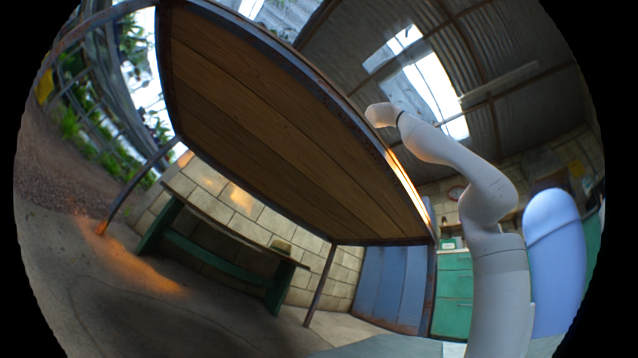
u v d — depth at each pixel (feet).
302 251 4.364
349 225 2.437
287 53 0.625
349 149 1.149
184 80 0.997
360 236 2.711
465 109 3.224
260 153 1.652
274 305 2.538
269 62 0.741
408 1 1.646
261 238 3.731
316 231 3.320
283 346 1.322
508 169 2.804
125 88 1.581
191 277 2.063
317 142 1.217
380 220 1.907
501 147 3.008
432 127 0.810
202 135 1.784
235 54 0.722
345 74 4.692
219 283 2.670
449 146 0.660
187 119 1.571
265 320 1.969
